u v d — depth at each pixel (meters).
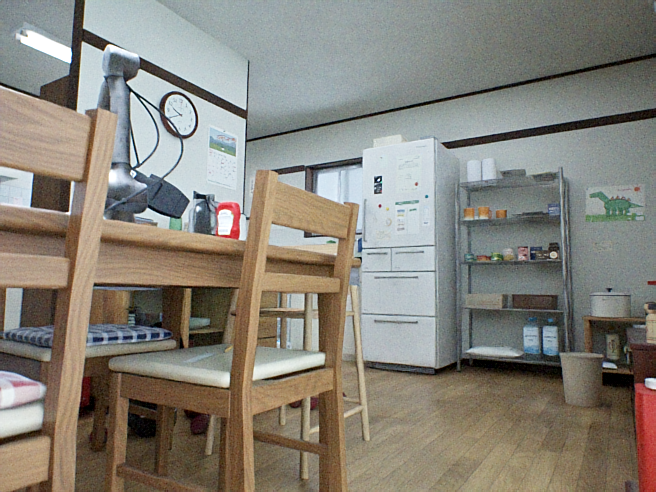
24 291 2.658
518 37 3.267
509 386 3.071
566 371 2.606
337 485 1.164
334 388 1.195
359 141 4.743
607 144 3.569
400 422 2.161
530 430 2.066
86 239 0.618
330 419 1.192
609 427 2.134
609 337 3.304
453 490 1.415
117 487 1.057
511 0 2.861
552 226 3.717
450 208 3.859
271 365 1.035
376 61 3.636
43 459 0.593
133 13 2.779
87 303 0.626
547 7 2.924
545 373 3.620
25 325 2.616
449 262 3.775
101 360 1.342
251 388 0.914
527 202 3.834
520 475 1.543
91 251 0.625
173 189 1.292
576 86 3.724
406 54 3.523
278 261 1.191
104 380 1.716
